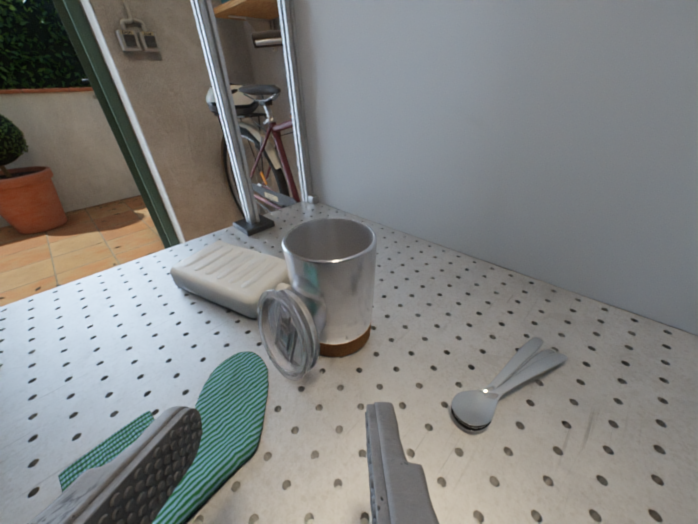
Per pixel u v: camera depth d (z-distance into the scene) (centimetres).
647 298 30.1
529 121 31.2
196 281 35.2
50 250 213.3
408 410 23.3
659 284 29.0
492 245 39.8
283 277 35.2
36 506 19.1
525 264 37.7
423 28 35.0
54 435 23.0
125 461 8.9
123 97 141.5
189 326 32.8
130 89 136.5
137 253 203.1
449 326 31.0
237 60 165.1
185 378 26.9
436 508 18.0
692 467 19.3
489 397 23.1
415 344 29.1
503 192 36.0
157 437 10.0
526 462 19.9
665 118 24.4
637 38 23.8
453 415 22.4
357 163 51.9
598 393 23.9
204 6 37.4
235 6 117.7
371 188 51.9
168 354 29.4
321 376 26.4
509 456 20.2
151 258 46.6
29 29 278.2
